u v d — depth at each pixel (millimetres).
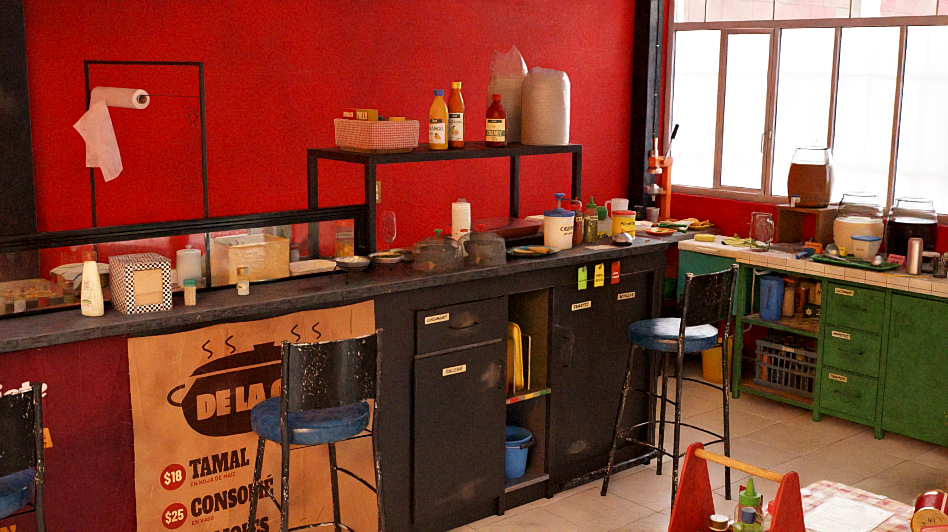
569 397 4517
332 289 3643
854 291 5299
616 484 4686
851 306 5320
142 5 4898
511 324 4347
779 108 6227
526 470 4535
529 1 6200
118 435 3216
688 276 4133
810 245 5704
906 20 5576
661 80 6770
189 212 5181
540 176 6449
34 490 2757
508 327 4347
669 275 6600
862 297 5271
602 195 6774
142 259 3282
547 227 4496
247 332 3449
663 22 6703
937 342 5007
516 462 4422
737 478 4771
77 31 4747
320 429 3172
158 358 3263
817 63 6013
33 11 4628
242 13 5186
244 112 5269
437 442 4037
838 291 5366
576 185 4689
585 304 4497
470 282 4051
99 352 3139
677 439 4251
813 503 2620
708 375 6222
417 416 3957
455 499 4142
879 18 5685
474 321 4076
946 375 4993
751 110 6352
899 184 5728
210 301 3438
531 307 4483
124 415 3223
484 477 4225
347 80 5579
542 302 4430
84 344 3106
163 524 3354
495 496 4282
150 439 3284
